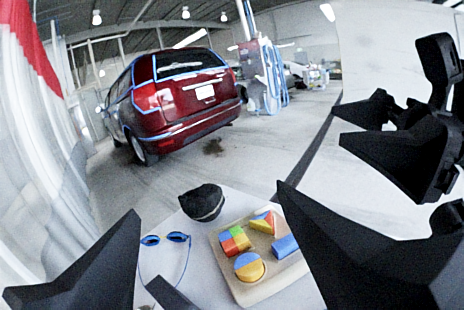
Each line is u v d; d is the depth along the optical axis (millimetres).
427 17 651
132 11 5789
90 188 2385
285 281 217
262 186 1626
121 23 6392
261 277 231
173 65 3390
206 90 2270
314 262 52
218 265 289
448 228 74
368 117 159
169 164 2570
